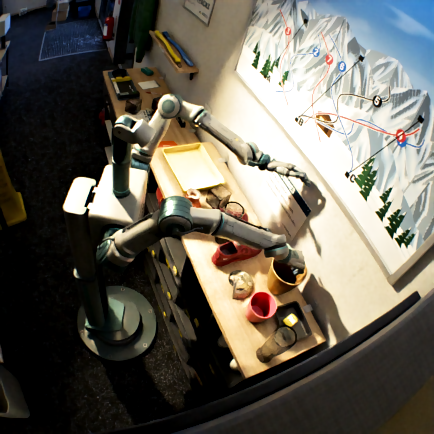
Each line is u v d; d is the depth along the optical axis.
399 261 0.885
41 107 3.309
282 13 1.100
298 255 1.138
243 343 1.176
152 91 2.270
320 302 1.286
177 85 2.223
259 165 1.189
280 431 0.056
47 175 2.724
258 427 0.056
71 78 3.798
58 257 2.278
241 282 1.311
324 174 1.130
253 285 1.335
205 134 1.965
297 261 1.128
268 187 1.474
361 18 0.780
